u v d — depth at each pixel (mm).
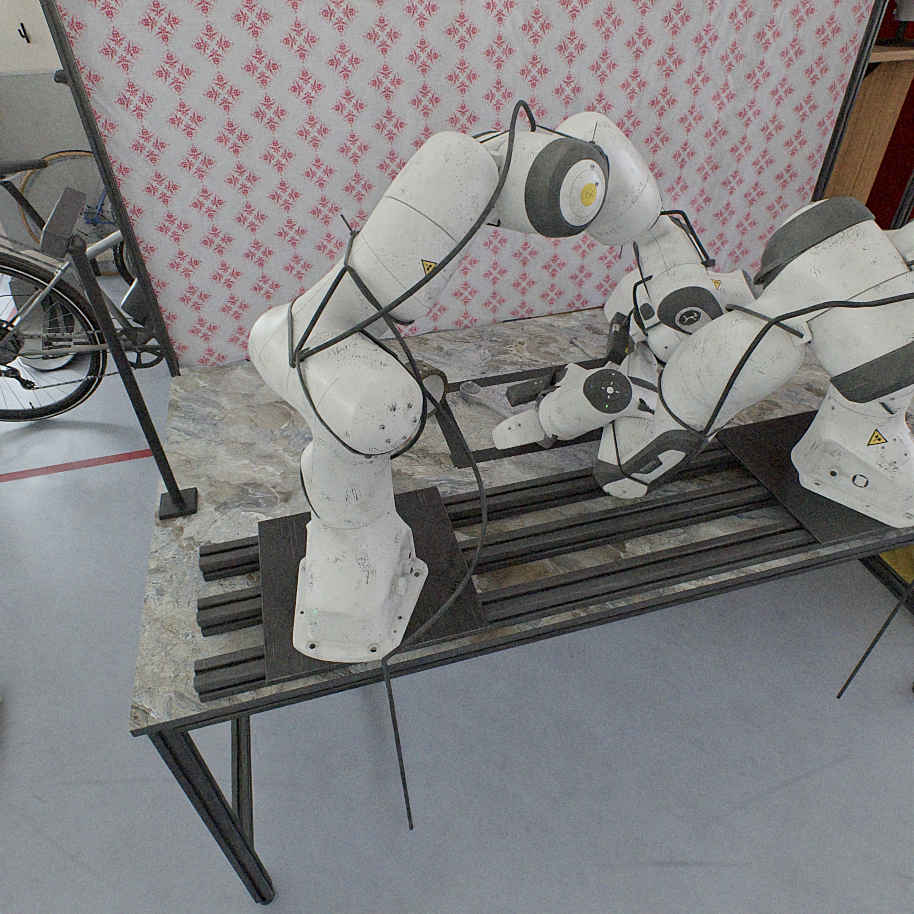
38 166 1963
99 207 3311
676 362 783
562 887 1283
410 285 680
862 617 1765
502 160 724
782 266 665
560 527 1012
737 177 1556
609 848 1335
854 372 644
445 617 874
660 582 952
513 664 1673
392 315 718
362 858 1329
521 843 1346
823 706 1567
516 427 1114
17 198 2012
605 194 721
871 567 1649
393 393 641
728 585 985
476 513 1057
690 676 1636
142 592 1879
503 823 1376
